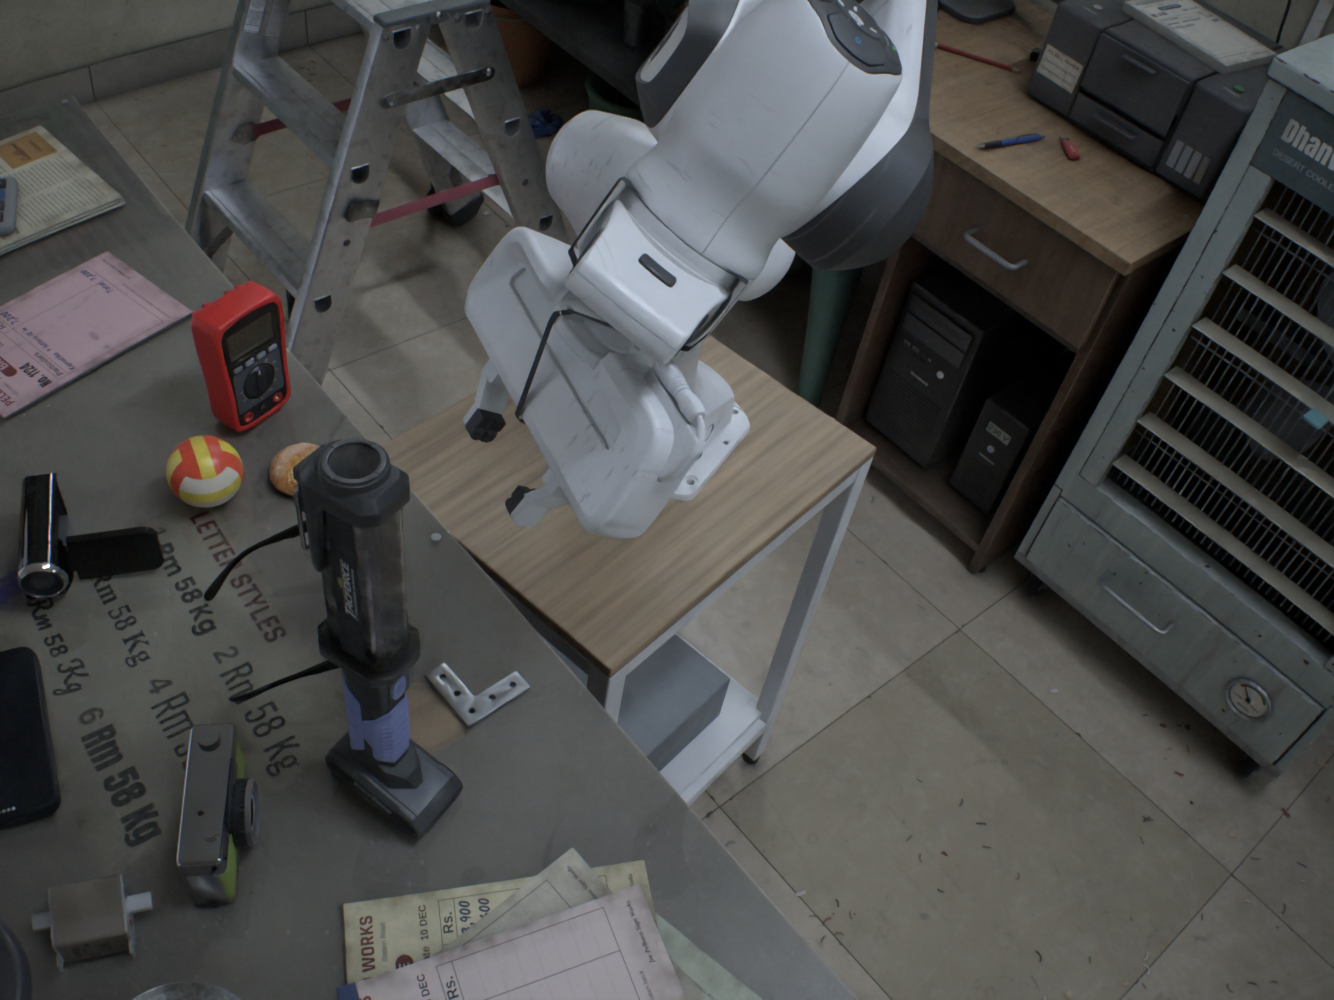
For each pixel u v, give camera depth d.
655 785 0.929
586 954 0.814
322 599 1.003
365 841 0.866
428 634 0.994
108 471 1.063
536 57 3.198
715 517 1.297
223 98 2.178
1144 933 1.823
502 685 0.960
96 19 2.812
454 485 1.275
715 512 1.302
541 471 1.307
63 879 0.811
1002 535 2.217
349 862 0.853
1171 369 1.937
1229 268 1.659
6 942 0.757
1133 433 2.042
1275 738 1.892
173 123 2.917
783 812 1.880
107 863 0.825
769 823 1.863
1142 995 1.753
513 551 1.225
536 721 0.952
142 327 1.183
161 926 0.802
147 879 0.822
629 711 1.672
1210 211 1.624
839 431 1.419
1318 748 2.110
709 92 0.574
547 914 0.842
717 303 0.600
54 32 2.758
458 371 2.459
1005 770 1.991
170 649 0.950
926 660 2.123
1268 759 1.920
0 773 0.837
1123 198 1.821
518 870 0.867
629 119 1.095
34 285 1.214
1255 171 1.550
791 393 1.453
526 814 0.898
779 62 0.554
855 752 1.973
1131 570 1.981
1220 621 1.894
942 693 2.079
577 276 0.561
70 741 0.883
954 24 2.154
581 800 0.912
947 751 2.000
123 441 1.089
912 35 0.737
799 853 1.836
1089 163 1.879
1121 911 1.844
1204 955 1.809
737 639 2.095
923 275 2.194
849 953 1.741
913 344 2.213
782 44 0.553
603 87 2.897
